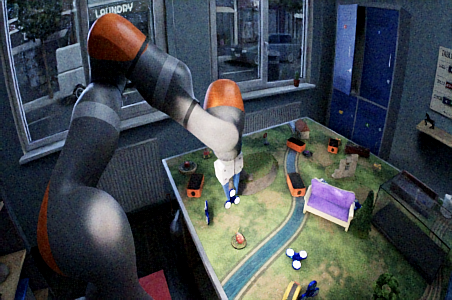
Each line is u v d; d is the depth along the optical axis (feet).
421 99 5.442
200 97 6.645
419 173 5.919
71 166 1.286
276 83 8.114
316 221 2.552
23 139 4.464
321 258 2.104
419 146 5.803
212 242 2.409
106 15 1.538
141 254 5.917
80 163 1.337
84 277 1.144
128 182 6.207
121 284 1.309
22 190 4.656
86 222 1.124
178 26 5.583
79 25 4.433
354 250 2.110
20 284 3.243
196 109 1.808
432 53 4.676
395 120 6.400
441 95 4.645
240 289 1.920
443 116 4.736
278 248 2.283
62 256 1.056
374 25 5.486
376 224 2.304
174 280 5.265
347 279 1.843
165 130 6.449
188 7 5.516
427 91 5.162
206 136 1.885
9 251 3.391
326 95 9.591
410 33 5.265
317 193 2.692
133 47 1.621
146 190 6.593
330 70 9.185
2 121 3.857
